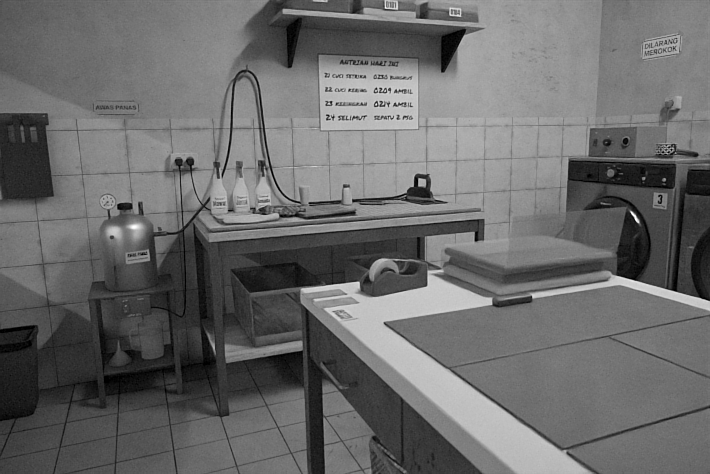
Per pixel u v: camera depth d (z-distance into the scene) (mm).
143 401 2425
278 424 2205
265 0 2673
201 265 2720
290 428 2173
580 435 601
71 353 2589
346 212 2395
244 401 2407
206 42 2600
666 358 804
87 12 2396
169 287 2423
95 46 2428
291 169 2856
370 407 912
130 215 2397
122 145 2532
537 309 1043
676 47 3014
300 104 2820
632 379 737
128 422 2244
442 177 3210
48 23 2347
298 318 2493
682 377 740
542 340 884
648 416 639
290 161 2847
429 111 3110
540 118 3412
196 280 2759
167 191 2639
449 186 3238
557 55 3386
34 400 2345
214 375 2682
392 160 3070
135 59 2496
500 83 3261
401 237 2470
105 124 2491
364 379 927
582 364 788
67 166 2460
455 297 1146
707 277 2272
